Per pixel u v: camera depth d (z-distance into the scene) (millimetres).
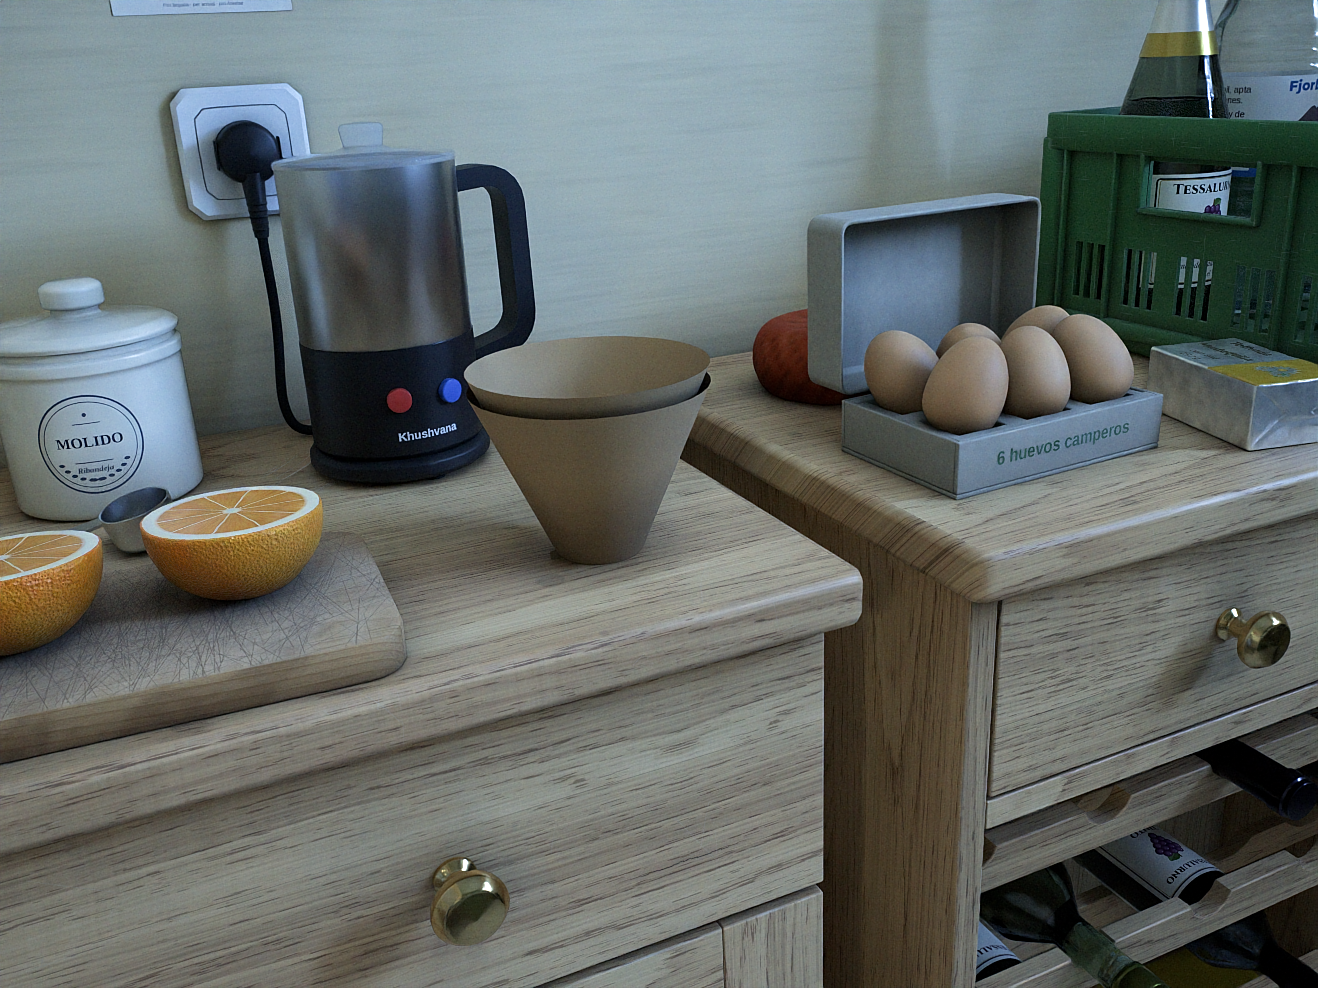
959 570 580
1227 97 909
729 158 918
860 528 654
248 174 751
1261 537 679
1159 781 840
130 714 443
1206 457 678
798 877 619
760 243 952
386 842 508
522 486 560
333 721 461
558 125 853
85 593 470
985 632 607
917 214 695
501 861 536
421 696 475
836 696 739
